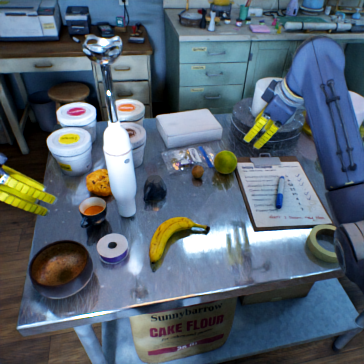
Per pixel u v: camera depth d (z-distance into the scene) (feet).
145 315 2.976
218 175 3.140
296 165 3.313
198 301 2.237
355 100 3.716
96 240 2.471
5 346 4.654
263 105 3.328
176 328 3.207
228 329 3.580
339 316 4.309
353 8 8.676
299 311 4.328
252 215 2.752
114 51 1.834
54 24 6.685
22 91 8.392
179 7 8.028
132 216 2.638
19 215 6.503
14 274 5.516
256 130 2.322
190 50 6.766
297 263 2.422
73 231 2.523
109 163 2.216
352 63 9.604
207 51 6.862
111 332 3.978
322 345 4.928
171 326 3.148
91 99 9.243
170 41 7.699
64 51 6.509
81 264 2.210
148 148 3.405
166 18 7.869
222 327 3.467
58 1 7.427
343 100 1.732
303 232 2.656
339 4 8.877
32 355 4.585
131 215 2.629
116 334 3.963
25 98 8.535
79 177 2.998
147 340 3.249
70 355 4.614
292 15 8.146
